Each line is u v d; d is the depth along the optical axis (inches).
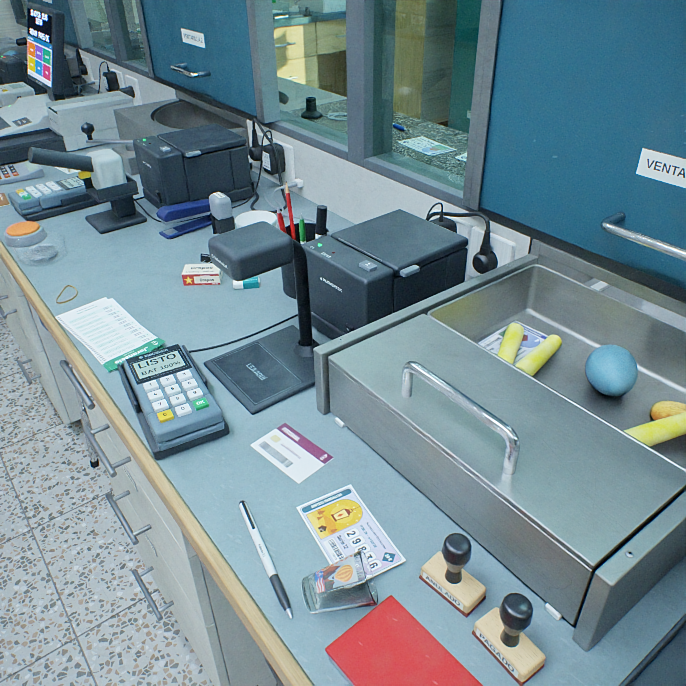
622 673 20.05
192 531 24.98
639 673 18.47
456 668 19.67
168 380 29.98
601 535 20.11
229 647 46.55
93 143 66.45
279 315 38.24
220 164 50.58
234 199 52.80
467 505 23.61
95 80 87.43
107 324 37.48
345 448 28.67
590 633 20.04
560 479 22.10
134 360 31.67
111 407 31.36
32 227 47.18
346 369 27.64
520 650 20.01
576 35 28.68
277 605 22.24
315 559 23.79
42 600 61.84
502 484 21.96
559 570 20.60
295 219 50.12
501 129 33.98
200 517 25.55
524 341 34.51
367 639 20.51
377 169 44.71
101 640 58.31
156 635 58.61
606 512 20.87
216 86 58.64
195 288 41.19
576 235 32.55
